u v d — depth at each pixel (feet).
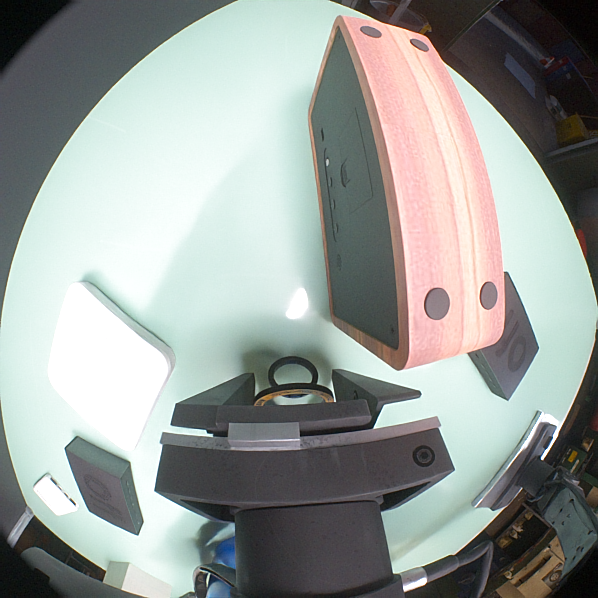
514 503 5.915
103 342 0.479
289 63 0.540
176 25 0.403
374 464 0.217
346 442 0.242
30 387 0.487
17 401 0.468
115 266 0.532
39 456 0.493
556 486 0.502
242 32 0.496
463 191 0.244
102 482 0.467
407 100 0.225
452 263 0.248
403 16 2.046
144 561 0.608
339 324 0.540
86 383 0.475
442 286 0.249
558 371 0.849
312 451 0.232
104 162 0.491
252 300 0.594
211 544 0.643
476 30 3.708
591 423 5.253
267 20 0.498
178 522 0.615
